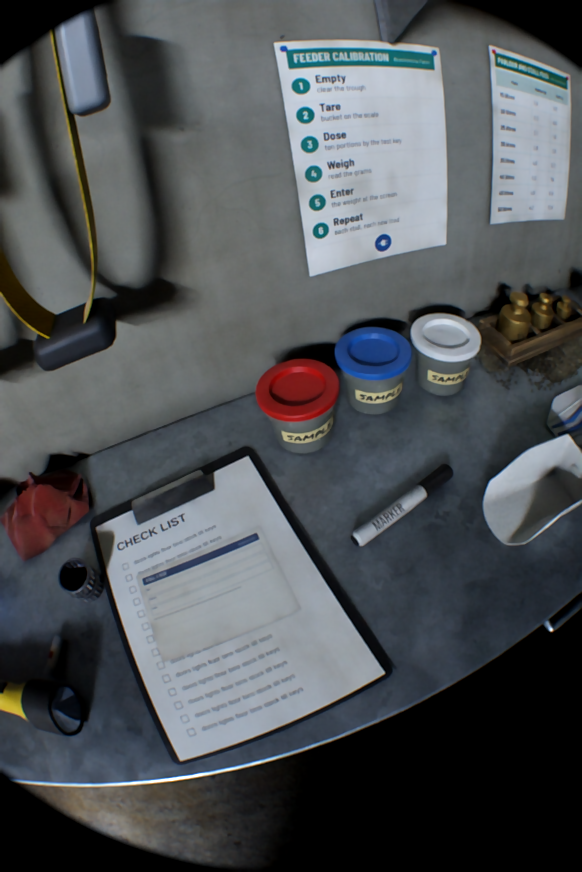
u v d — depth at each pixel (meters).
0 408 0.442
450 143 0.416
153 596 0.394
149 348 0.482
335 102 0.343
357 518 0.436
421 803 0.694
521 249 0.583
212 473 0.496
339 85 0.329
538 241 0.582
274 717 0.298
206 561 0.417
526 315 0.530
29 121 0.246
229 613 0.375
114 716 0.303
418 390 0.549
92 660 0.348
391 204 0.456
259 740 0.284
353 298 0.543
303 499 0.461
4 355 0.401
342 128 0.369
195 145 0.339
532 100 0.378
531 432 0.473
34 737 0.273
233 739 0.285
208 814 0.732
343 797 0.755
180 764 0.267
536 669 0.911
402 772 0.786
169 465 0.518
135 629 0.369
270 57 0.289
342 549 0.414
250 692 0.318
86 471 0.528
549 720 0.774
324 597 0.377
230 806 0.755
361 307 0.558
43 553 0.444
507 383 0.536
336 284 0.518
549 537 0.376
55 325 0.302
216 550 0.425
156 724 0.297
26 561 0.436
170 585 0.401
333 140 0.377
